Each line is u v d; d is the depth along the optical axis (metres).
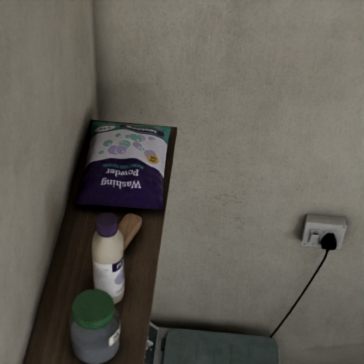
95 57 1.709
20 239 1.161
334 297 2.247
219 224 2.072
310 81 1.712
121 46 1.694
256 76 1.716
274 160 1.889
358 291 2.217
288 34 1.631
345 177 1.906
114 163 1.537
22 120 1.108
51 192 1.361
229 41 1.658
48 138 1.295
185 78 1.739
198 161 1.916
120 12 1.632
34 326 1.308
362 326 2.333
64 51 1.363
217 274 2.223
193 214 2.054
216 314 2.361
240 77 1.722
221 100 1.773
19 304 1.193
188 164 1.926
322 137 1.823
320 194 1.956
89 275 1.393
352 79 1.697
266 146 1.859
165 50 1.690
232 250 2.142
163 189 1.564
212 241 2.124
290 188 1.951
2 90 0.990
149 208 1.499
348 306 2.271
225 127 1.829
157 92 1.774
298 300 2.198
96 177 1.521
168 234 2.120
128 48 1.696
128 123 1.714
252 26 1.626
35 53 1.149
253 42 1.654
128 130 1.613
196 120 1.823
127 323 1.319
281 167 1.903
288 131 1.819
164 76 1.740
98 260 1.260
